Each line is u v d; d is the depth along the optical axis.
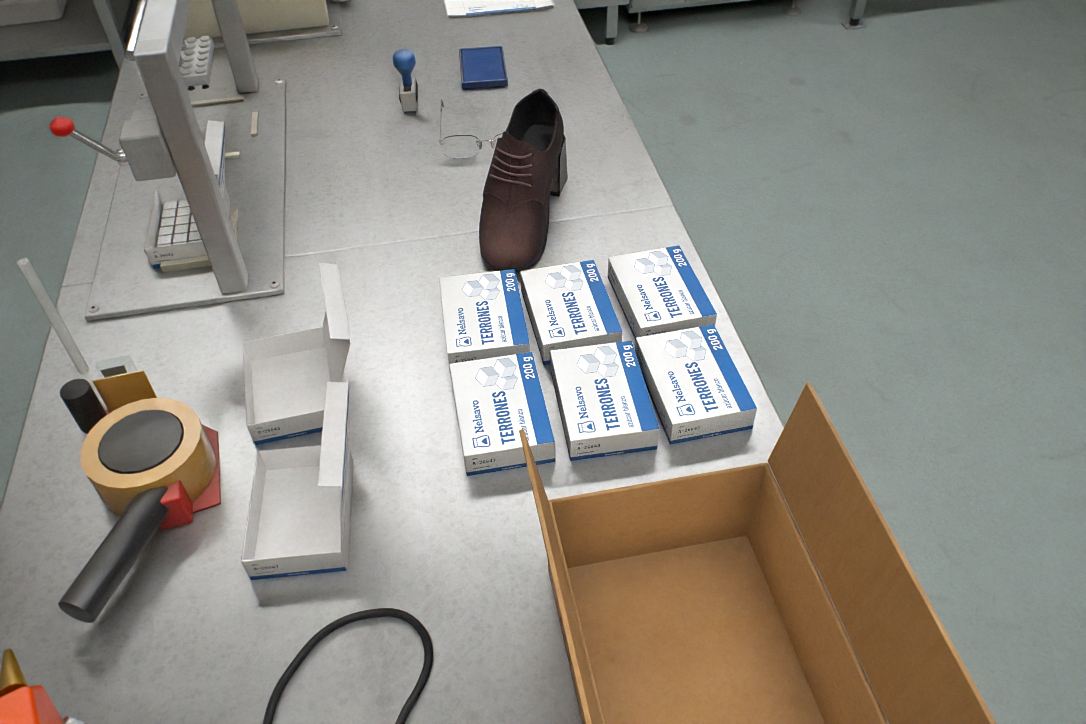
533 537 0.810
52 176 2.721
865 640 0.604
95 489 0.854
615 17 3.172
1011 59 3.131
